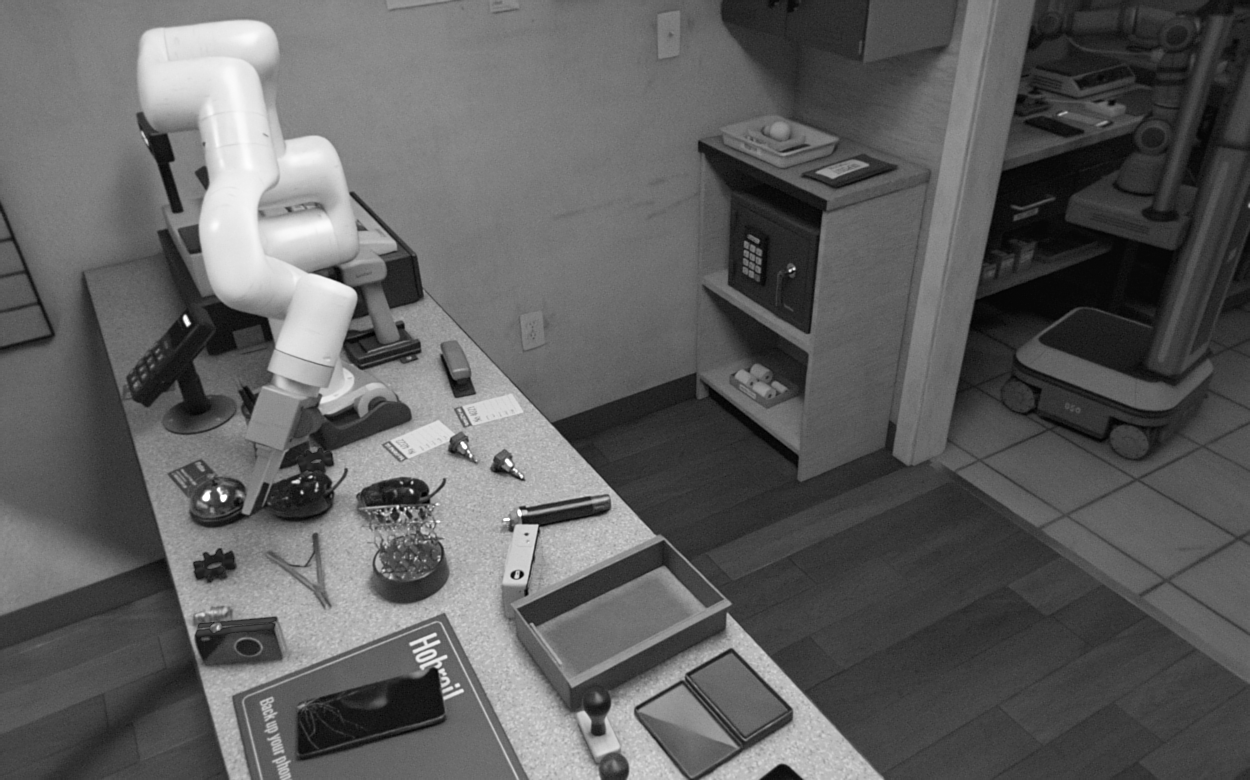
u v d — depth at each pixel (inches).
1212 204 101.04
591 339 116.22
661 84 104.64
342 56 86.73
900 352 111.86
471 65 93.01
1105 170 116.98
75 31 75.98
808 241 101.10
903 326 109.81
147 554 99.99
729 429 123.59
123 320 76.24
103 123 79.84
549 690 44.42
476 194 99.49
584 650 46.00
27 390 86.59
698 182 113.35
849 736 84.69
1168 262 147.85
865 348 108.24
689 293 120.81
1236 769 81.09
